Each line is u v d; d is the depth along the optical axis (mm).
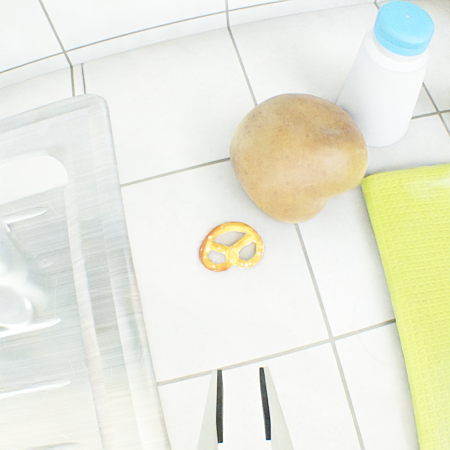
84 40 377
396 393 283
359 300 308
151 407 286
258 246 321
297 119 281
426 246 304
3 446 286
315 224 330
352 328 301
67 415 293
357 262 318
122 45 395
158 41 403
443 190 317
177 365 299
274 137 277
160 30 391
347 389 286
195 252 328
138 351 300
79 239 334
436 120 358
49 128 373
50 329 317
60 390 300
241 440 279
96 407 294
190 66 391
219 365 298
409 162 344
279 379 292
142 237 334
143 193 347
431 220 311
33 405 297
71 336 314
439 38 392
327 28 400
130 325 307
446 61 381
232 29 405
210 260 325
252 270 320
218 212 338
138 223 339
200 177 349
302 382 290
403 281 295
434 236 307
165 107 376
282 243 326
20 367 307
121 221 336
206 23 396
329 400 285
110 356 301
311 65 384
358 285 312
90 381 301
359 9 408
